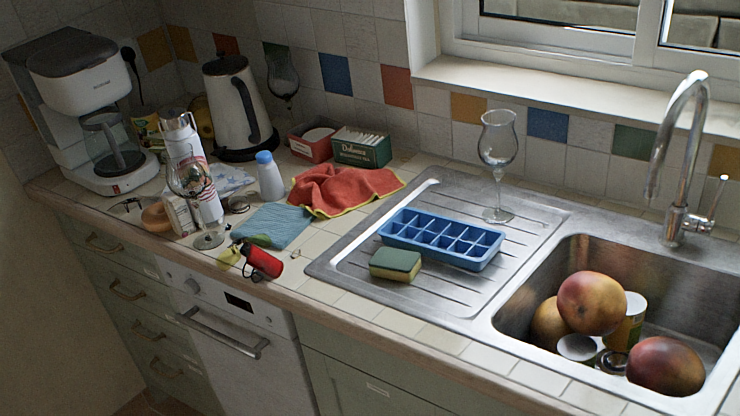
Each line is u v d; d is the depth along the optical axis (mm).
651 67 1398
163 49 2034
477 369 1198
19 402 2112
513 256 1410
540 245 1423
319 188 1655
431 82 1576
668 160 1366
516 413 1256
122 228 1656
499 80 1528
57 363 2165
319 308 1361
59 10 1764
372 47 1619
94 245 1832
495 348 1227
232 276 1481
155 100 2077
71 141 1756
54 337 2122
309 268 1449
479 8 1579
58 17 1770
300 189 1609
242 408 2025
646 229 1413
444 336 1265
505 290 1331
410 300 1343
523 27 1540
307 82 1818
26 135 1817
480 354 1223
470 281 1372
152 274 1819
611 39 1443
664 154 1076
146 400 2513
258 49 1847
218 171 1780
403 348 1267
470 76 1559
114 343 2310
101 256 1951
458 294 1349
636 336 1402
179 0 1909
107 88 1599
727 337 1370
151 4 1952
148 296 1938
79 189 1808
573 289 1268
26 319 2025
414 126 1697
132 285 1957
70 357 2195
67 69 1519
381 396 1513
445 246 1449
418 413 1465
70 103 1567
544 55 1513
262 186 1634
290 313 1521
